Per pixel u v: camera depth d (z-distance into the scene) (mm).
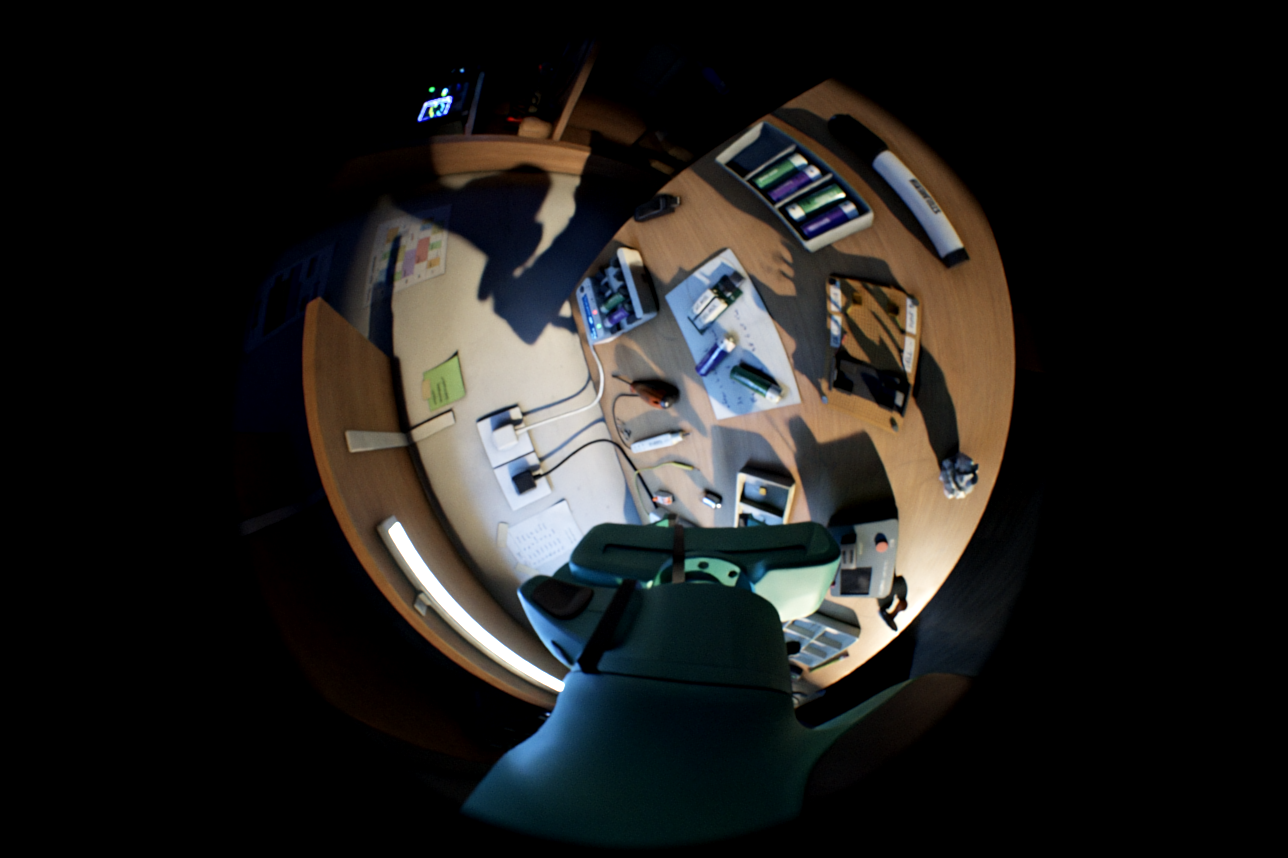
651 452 353
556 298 380
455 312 262
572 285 396
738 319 163
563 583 89
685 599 65
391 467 161
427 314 226
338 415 63
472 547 299
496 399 333
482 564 306
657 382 281
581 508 431
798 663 205
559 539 401
